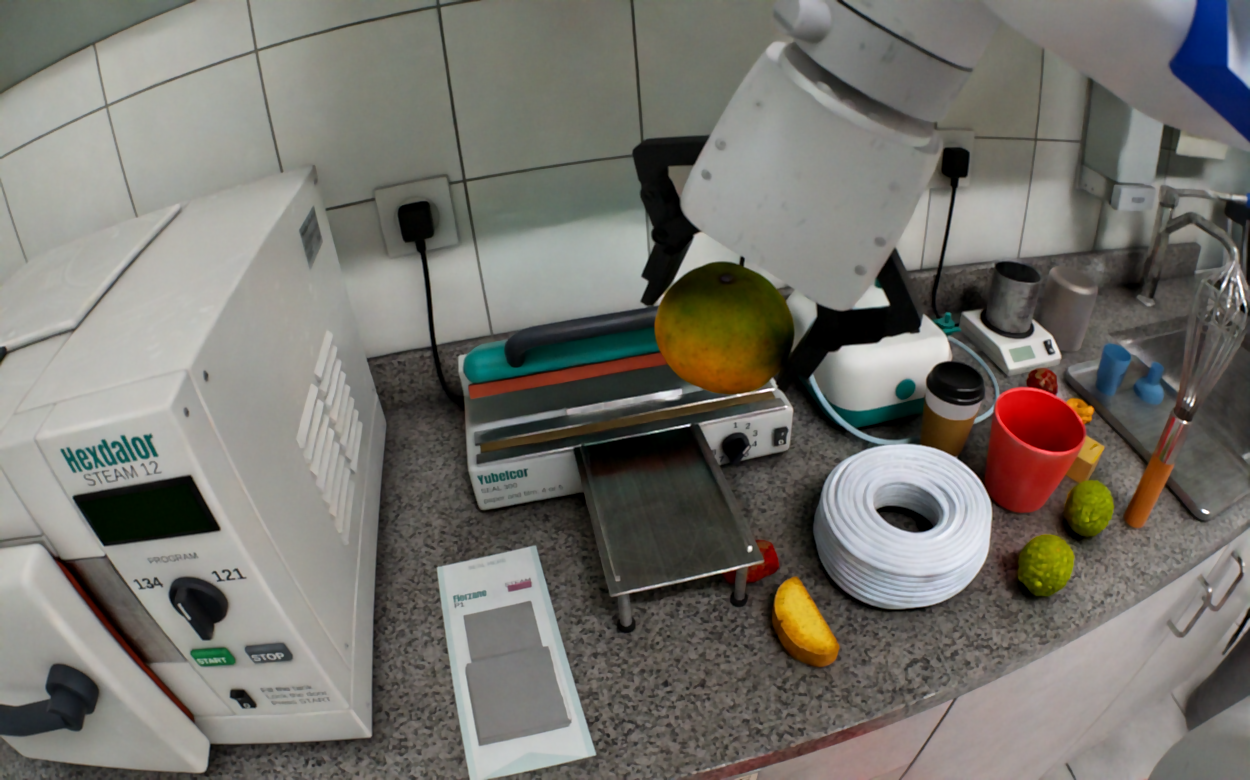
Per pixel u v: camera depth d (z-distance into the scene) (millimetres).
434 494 721
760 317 363
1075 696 693
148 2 516
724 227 319
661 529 565
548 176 741
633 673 530
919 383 717
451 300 803
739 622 562
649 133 734
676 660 537
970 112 777
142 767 396
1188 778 172
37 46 490
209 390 333
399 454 780
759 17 673
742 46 691
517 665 533
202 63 574
